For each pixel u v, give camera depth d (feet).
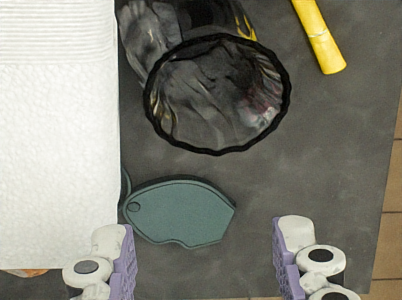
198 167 2.076
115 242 0.919
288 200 2.146
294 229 0.923
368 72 2.016
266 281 2.247
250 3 1.909
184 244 2.128
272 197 2.137
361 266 2.261
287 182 2.123
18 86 1.149
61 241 1.262
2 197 1.218
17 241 1.253
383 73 2.022
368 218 2.197
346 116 2.061
